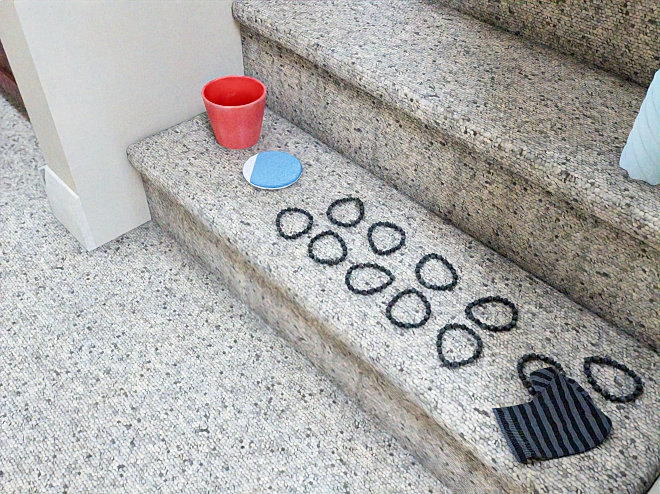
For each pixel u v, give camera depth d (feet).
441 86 3.036
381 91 3.112
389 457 3.008
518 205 2.911
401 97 3.032
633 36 3.015
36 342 3.454
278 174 3.468
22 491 2.868
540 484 2.284
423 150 3.198
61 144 3.441
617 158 2.642
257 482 2.911
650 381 2.600
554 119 2.846
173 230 3.968
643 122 2.434
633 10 2.960
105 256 3.928
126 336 3.492
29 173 4.502
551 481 2.288
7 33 3.194
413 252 3.112
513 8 3.403
